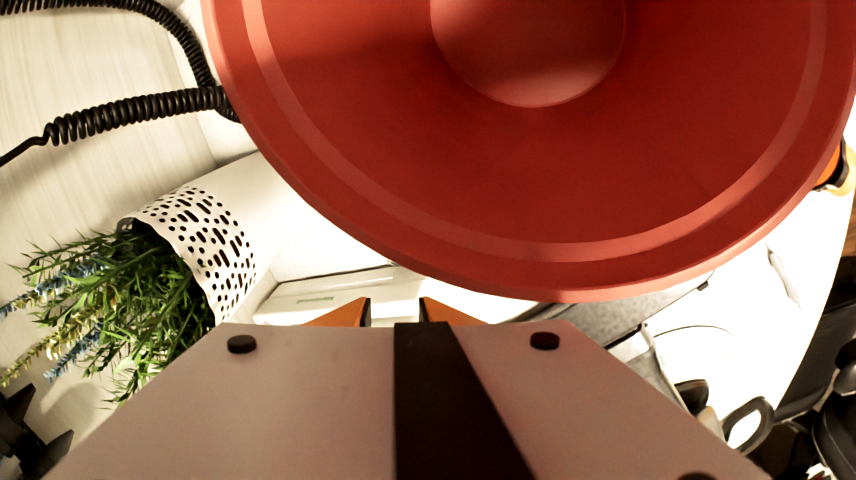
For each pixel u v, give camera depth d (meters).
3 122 0.115
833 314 0.390
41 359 0.137
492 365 0.059
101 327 0.153
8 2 0.072
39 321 0.101
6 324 0.114
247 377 0.051
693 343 0.313
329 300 0.325
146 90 0.256
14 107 0.124
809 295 0.247
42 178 0.157
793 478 0.444
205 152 0.329
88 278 0.117
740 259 0.257
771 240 0.238
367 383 0.053
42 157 0.156
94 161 0.205
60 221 0.173
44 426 0.121
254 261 0.234
